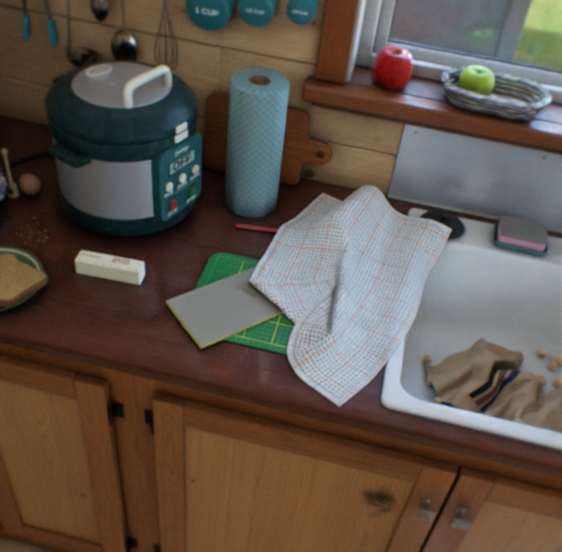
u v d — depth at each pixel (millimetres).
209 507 1410
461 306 1481
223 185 1484
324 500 1296
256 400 1081
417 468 1154
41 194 1396
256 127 1264
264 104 1233
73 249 1280
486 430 1054
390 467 1169
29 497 1562
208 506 1408
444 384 1322
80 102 1166
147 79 1172
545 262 1378
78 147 1171
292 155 1466
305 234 1353
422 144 1416
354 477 1224
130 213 1259
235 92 1240
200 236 1346
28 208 1358
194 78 1436
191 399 1201
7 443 1421
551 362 1425
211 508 1411
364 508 1284
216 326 1156
